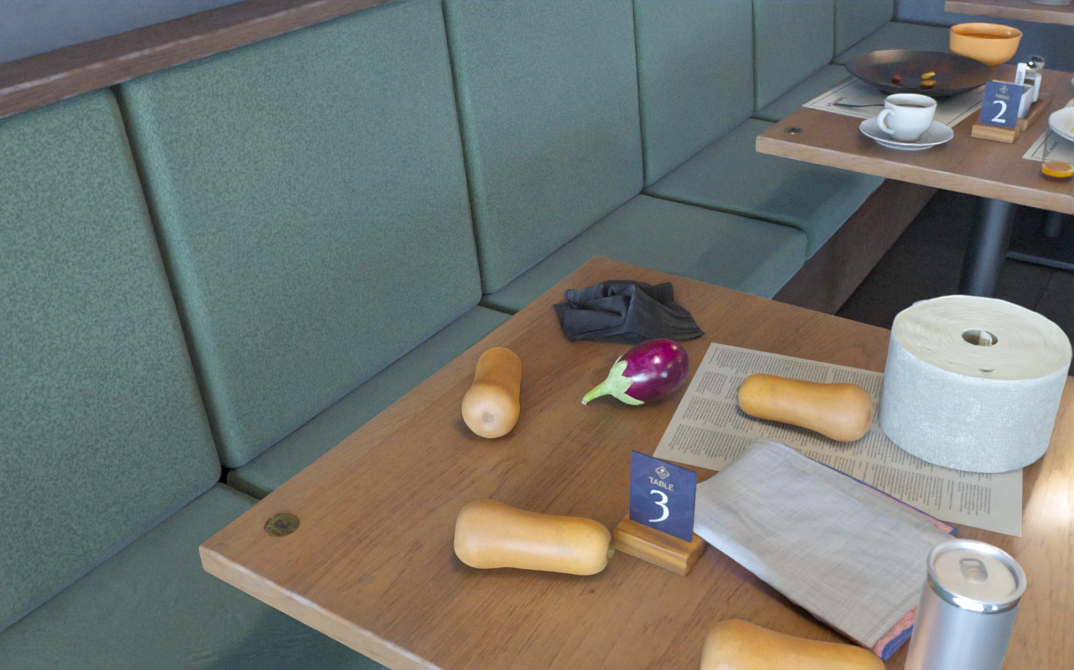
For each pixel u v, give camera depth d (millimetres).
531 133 1958
